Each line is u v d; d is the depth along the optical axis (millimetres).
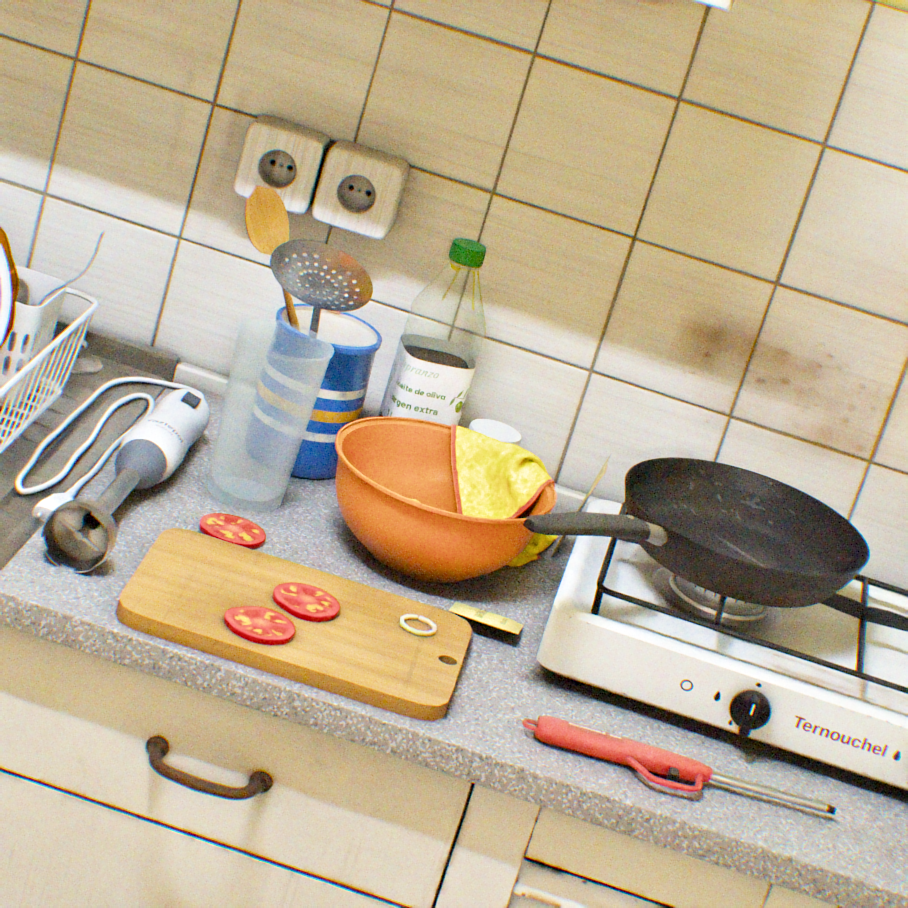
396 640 2346
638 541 2455
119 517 2462
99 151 2756
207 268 2778
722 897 2256
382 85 2679
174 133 2735
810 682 2384
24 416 2532
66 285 2621
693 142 2642
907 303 2658
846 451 2720
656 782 2245
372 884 2312
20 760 2334
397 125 2690
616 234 2688
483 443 2617
